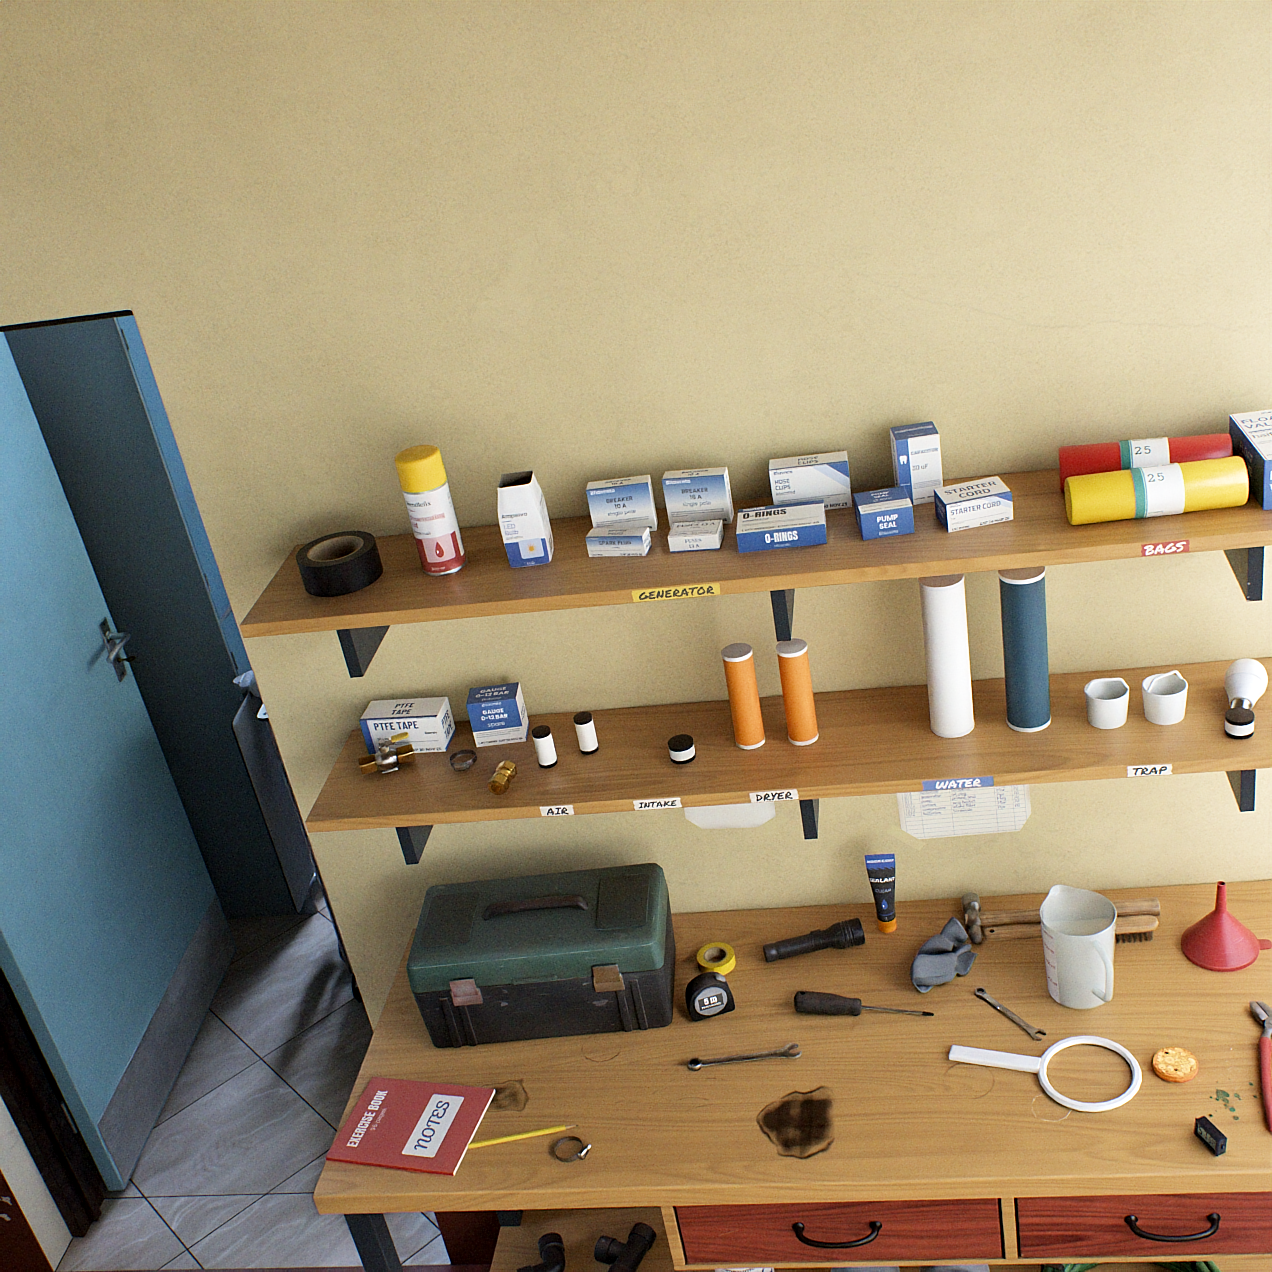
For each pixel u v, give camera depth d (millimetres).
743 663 2228
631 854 2614
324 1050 3840
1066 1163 2074
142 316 2212
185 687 3991
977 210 2017
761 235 2063
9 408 3373
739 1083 2293
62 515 3550
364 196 2091
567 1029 2428
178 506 3725
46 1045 3304
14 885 3209
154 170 2102
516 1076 2379
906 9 1904
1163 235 2009
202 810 4192
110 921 3580
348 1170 2264
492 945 2379
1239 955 2336
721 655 2398
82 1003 3424
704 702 2437
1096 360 2102
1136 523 1996
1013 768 2153
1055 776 2140
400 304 2163
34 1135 3276
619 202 2060
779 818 2542
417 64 1996
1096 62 1912
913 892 2593
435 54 1988
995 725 2253
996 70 1929
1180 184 1975
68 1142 3397
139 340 3602
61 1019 3334
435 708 2422
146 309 2206
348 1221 2296
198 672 3963
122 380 3569
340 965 4122
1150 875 2526
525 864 2648
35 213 2150
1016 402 2143
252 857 4258
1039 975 2392
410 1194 2208
